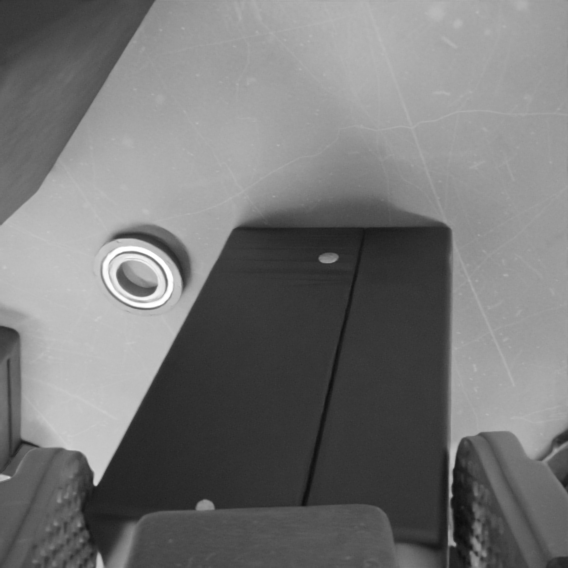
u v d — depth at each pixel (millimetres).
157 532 89
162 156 255
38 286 298
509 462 148
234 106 240
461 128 229
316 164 245
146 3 213
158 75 239
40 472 150
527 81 218
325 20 219
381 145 237
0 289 302
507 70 217
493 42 214
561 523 130
